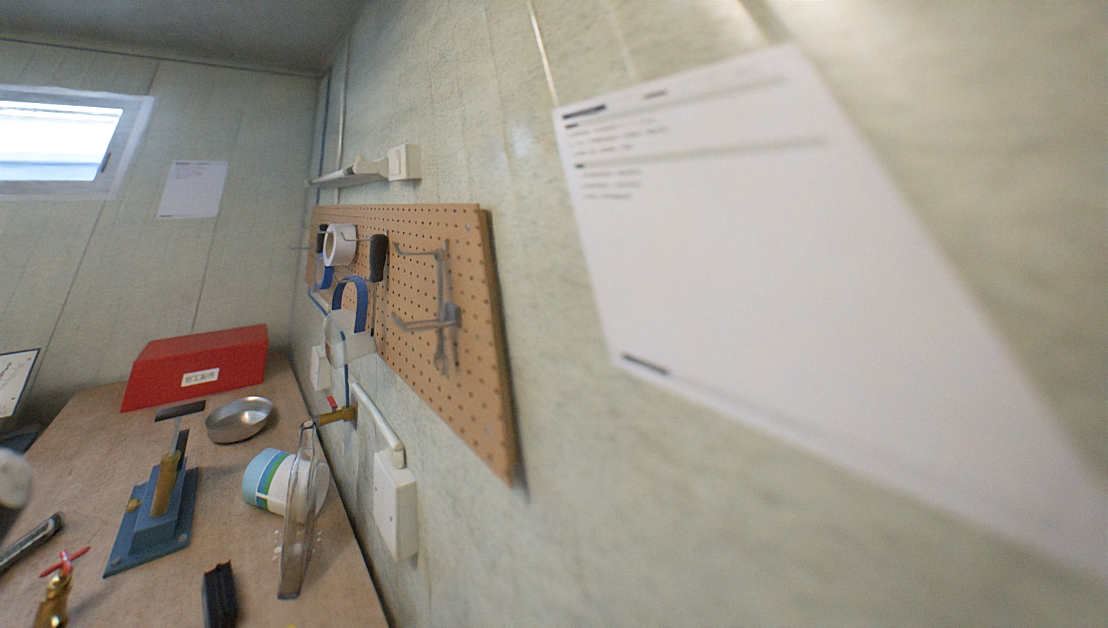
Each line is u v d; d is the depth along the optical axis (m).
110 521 0.609
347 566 0.524
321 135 1.592
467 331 0.420
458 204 0.487
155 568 0.528
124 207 1.318
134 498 0.649
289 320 1.373
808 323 0.198
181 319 1.242
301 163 1.673
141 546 0.550
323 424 0.675
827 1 0.217
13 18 1.350
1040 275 0.146
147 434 0.841
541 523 0.316
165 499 0.591
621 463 0.269
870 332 0.179
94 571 0.526
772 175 0.223
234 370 1.054
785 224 0.214
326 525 0.591
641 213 0.290
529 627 0.308
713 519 0.218
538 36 0.444
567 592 0.285
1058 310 0.141
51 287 1.145
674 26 0.297
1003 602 0.140
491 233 0.450
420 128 0.694
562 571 0.292
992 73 0.164
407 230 0.608
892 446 0.167
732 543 0.209
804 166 0.212
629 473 0.263
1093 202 0.139
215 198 1.456
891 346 0.173
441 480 0.444
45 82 1.393
